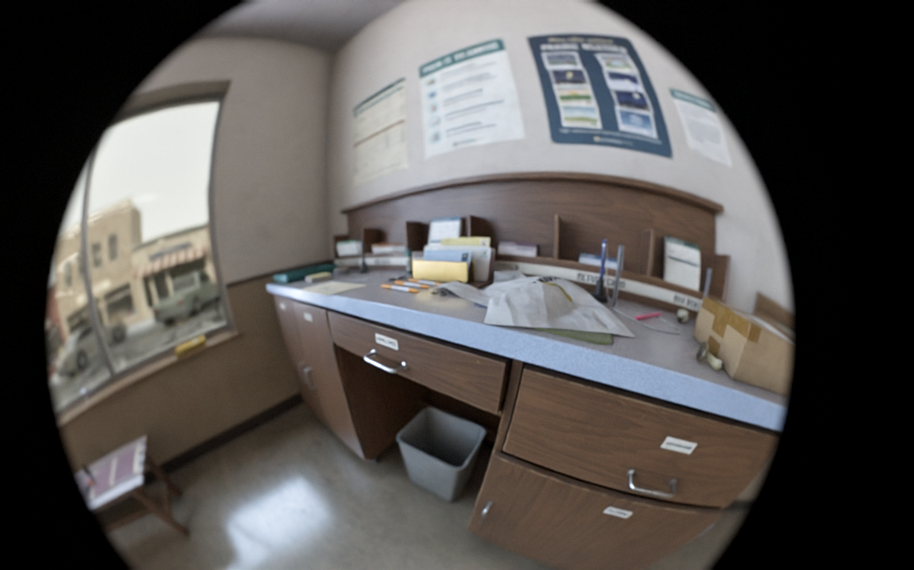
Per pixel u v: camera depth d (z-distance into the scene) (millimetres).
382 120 856
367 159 1019
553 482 345
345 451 1167
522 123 524
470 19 295
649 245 372
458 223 814
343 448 1188
